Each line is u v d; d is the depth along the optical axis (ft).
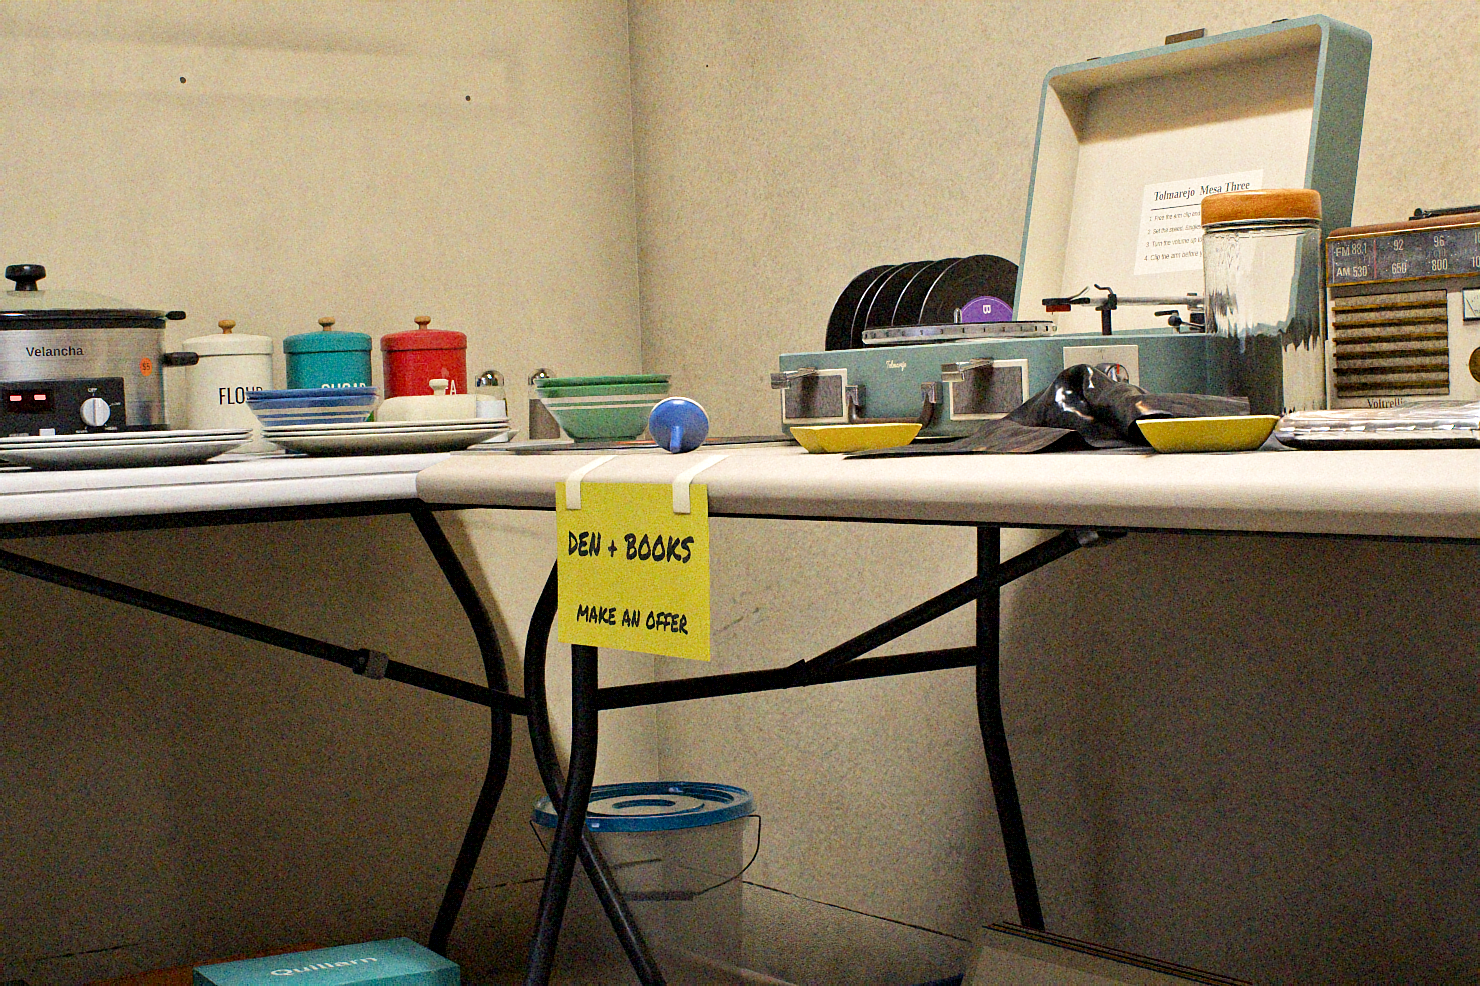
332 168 10.569
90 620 10.003
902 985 9.985
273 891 10.457
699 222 10.954
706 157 10.877
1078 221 7.632
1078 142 7.677
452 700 10.917
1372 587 7.767
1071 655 8.998
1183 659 8.505
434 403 9.544
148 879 10.151
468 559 10.953
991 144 9.222
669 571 6.248
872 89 9.826
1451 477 4.175
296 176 10.477
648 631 6.349
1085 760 8.965
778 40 10.359
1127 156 7.487
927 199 9.566
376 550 10.704
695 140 10.945
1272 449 4.921
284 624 10.471
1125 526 5.082
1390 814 7.755
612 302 11.349
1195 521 4.663
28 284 9.017
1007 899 9.387
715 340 10.896
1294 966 8.141
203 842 10.281
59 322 8.730
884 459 5.632
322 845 10.579
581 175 11.250
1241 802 8.306
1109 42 8.649
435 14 10.832
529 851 11.141
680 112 11.036
